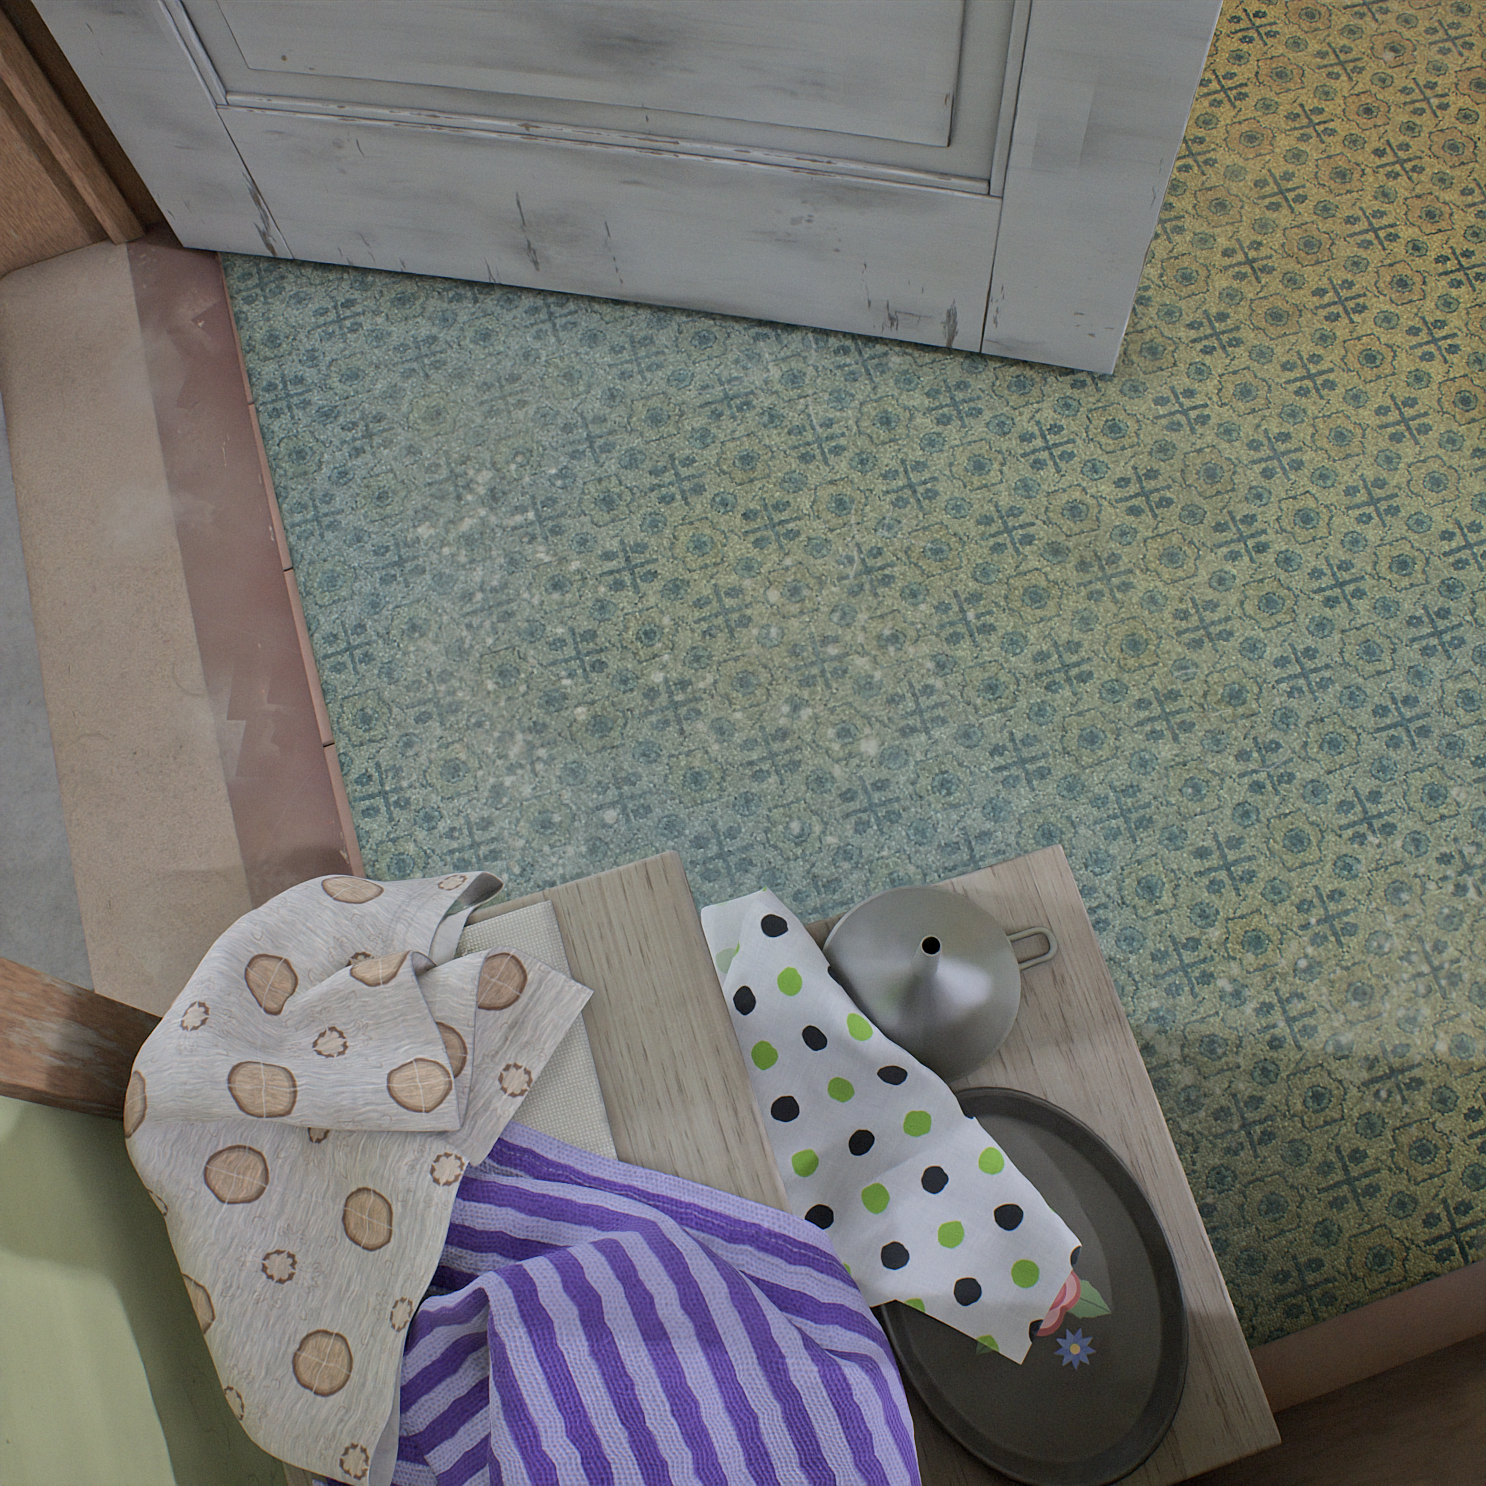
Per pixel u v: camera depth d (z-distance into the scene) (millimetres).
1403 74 1291
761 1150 596
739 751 1131
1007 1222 792
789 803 1117
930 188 1032
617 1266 545
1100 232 1035
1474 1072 1033
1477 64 1292
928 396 1214
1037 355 1193
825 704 1139
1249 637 1139
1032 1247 788
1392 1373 959
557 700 1150
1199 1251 791
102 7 998
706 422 1216
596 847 1114
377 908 630
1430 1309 991
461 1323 545
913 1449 567
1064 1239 786
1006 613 1154
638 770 1130
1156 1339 777
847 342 1232
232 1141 593
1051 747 1120
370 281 1274
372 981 597
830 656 1150
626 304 1254
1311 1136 1026
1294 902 1076
